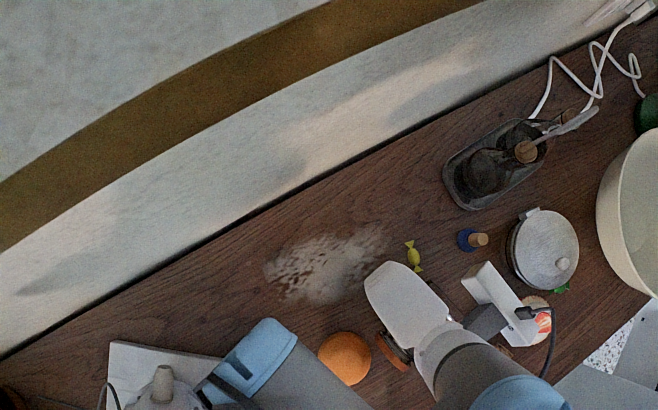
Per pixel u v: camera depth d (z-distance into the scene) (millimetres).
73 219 205
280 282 474
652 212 503
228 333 463
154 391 384
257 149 277
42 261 234
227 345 461
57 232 207
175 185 253
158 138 127
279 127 258
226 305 467
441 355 260
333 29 123
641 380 827
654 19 601
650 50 555
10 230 120
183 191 273
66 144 103
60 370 443
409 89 335
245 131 233
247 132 236
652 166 483
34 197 112
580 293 494
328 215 487
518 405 159
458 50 294
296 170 407
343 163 514
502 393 171
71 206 134
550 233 430
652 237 498
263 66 122
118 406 320
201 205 335
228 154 254
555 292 484
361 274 481
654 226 500
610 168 443
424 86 350
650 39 593
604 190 438
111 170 128
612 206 410
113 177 134
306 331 469
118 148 117
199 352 458
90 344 450
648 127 510
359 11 121
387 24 136
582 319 490
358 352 438
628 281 423
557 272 425
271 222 482
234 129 221
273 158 320
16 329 364
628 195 510
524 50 414
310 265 478
